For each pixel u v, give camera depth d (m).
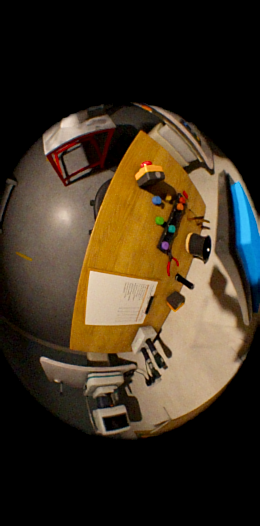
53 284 0.950
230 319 0.222
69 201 0.765
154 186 0.295
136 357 0.699
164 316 0.546
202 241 0.332
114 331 0.443
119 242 0.322
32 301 0.886
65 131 0.159
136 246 0.347
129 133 0.624
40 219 0.698
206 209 0.426
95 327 0.399
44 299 0.949
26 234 0.666
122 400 0.600
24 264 0.739
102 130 0.249
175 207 0.331
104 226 0.291
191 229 0.416
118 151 0.695
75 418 0.317
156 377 0.323
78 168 0.669
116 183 0.257
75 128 0.175
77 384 0.499
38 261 0.812
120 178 0.254
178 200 0.326
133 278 0.377
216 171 0.285
